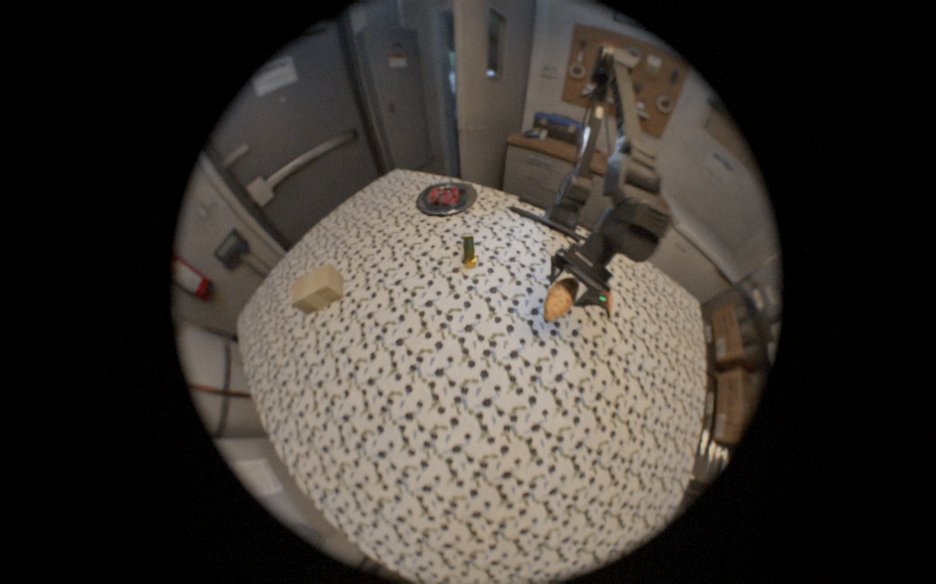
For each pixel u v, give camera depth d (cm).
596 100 25.0
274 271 49.9
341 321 40.1
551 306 27.0
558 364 35.5
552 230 58.8
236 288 55.6
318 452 21.0
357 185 129.5
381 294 44.8
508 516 17.2
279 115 38.4
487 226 58.9
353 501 15.9
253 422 26.5
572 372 34.3
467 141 80.9
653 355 34.1
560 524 14.4
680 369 30.1
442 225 59.2
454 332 39.8
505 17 27.9
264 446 18.2
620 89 13.6
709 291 60.6
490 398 32.2
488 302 43.9
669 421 22.9
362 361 35.1
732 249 56.1
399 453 24.9
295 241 99.6
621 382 31.7
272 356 31.7
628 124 14.8
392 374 34.1
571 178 41.8
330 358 34.5
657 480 14.3
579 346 37.5
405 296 44.6
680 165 61.8
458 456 25.5
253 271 66.8
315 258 52.7
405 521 15.3
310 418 25.3
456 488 21.4
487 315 42.1
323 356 34.5
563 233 57.6
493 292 45.4
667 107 39.6
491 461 24.9
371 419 28.2
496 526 15.8
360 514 14.1
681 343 34.5
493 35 147.1
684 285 75.7
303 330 37.6
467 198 64.7
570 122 82.6
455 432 28.3
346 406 28.9
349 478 19.3
